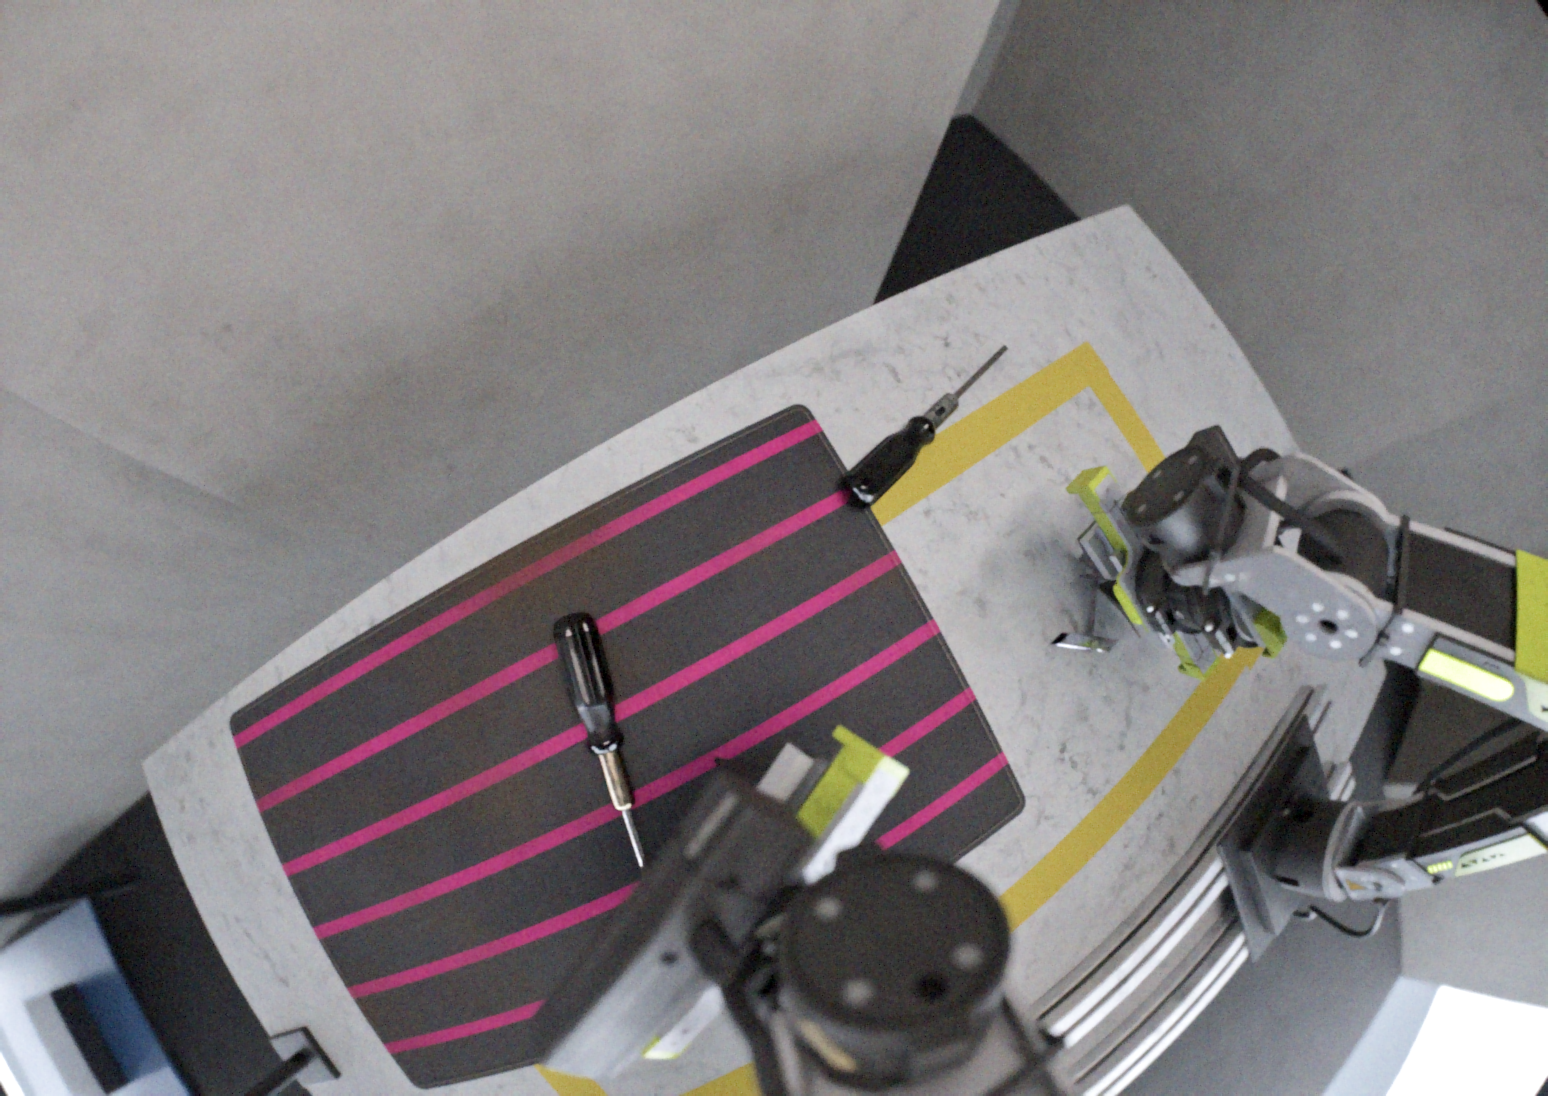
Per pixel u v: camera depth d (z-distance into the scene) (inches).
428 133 11.21
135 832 35.14
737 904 5.73
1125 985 11.99
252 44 5.91
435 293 16.62
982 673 15.87
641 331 26.34
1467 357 19.14
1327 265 31.02
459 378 21.36
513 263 17.69
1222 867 13.15
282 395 15.43
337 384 16.97
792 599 16.01
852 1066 3.77
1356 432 35.85
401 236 13.69
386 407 19.85
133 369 9.85
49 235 5.05
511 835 14.05
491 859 13.83
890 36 15.36
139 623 20.65
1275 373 43.71
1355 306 30.01
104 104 4.16
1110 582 15.98
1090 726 15.59
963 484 17.24
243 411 14.58
